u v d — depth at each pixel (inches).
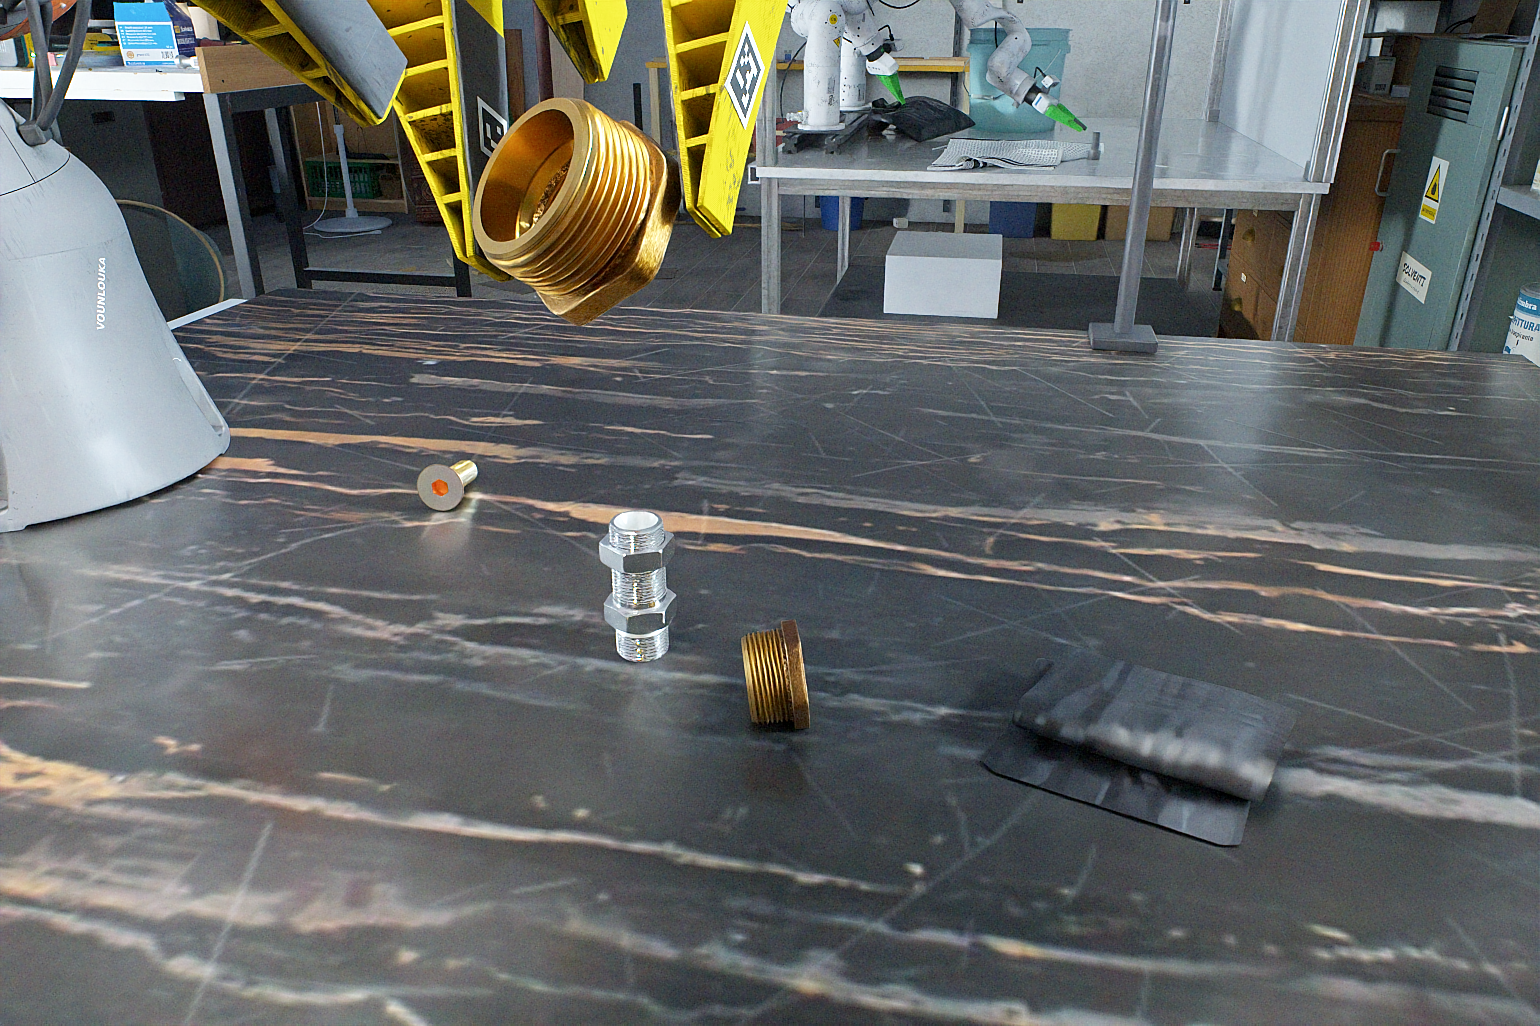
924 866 16.69
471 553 26.13
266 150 251.48
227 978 14.74
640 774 18.66
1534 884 16.38
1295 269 98.27
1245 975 14.83
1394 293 102.73
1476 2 132.12
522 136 10.04
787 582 24.86
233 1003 14.37
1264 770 17.60
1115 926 15.61
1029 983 14.70
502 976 14.78
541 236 9.25
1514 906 15.98
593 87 247.40
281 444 32.53
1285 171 100.63
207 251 165.66
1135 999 14.47
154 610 23.64
